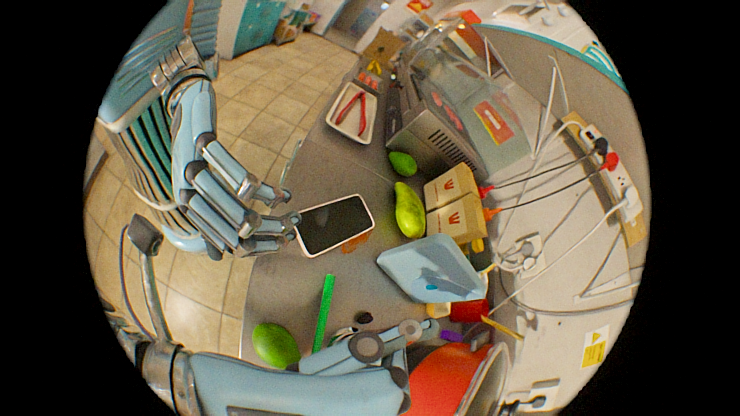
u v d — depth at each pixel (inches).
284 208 10.24
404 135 16.79
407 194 15.15
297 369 2.25
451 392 4.15
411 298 13.01
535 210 13.85
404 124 16.43
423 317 12.84
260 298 7.24
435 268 9.27
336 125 16.13
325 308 8.26
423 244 8.96
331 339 8.10
